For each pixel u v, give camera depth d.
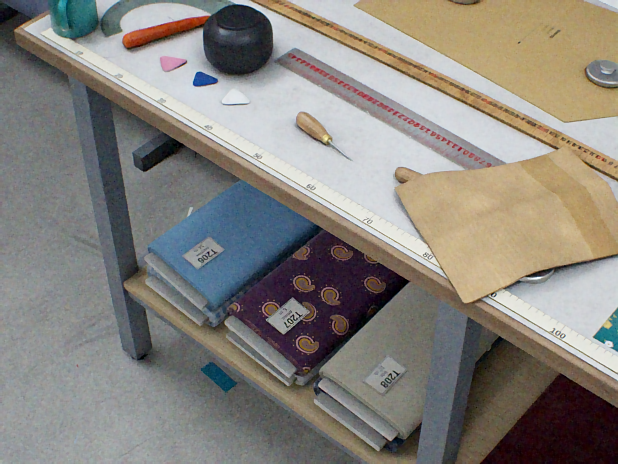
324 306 1.976
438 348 1.510
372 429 1.855
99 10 1.737
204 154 1.517
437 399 1.590
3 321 2.423
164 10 1.737
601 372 1.221
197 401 2.279
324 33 1.686
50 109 2.981
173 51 1.653
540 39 1.695
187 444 2.200
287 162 1.469
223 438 2.213
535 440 1.826
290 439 2.215
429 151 1.491
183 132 1.521
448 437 1.643
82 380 2.310
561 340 1.253
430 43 1.677
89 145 1.883
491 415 1.927
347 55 1.651
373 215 1.397
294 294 1.981
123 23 1.709
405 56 1.642
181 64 1.625
